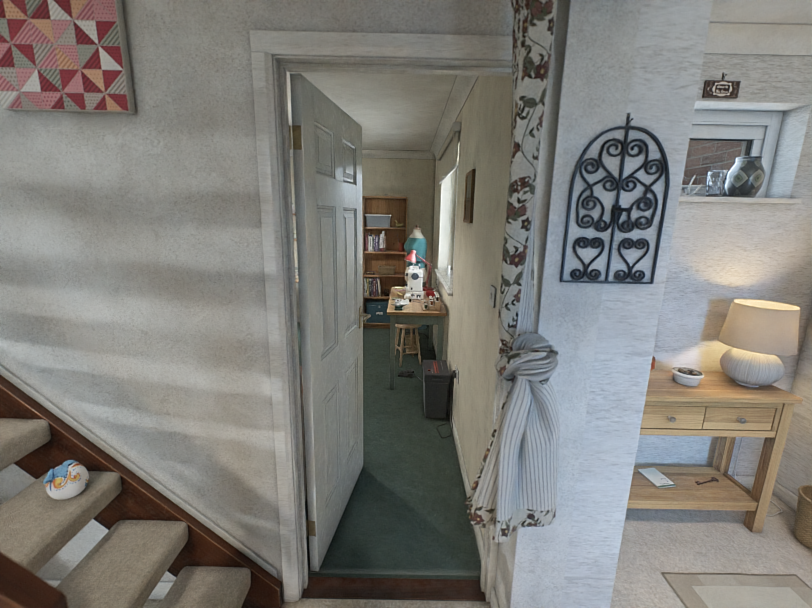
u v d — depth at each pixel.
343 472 1.985
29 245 1.261
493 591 1.543
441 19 1.118
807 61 1.800
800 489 1.913
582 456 1.210
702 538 1.914
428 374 2.925
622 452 1.207
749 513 1.969
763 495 1.907
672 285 2.033
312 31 1.110
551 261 1.076
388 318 5.353
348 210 1.868
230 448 1.424
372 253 5.399
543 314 1.109
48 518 1.175
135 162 1.205
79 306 1.306
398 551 1.804
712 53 1.791
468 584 1.643
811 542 1.854
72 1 1.079
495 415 1.436
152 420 1.399
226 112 1.173
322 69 1.194
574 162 1.019
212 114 1.174
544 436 1.016
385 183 5.226
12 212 1.238
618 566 1.748
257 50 1.126
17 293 1.297
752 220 1.959
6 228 1.249
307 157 1.340
